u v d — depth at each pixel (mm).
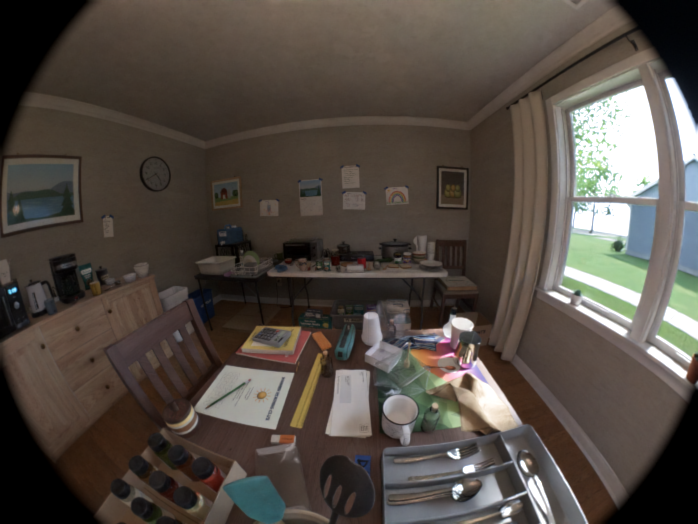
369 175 2268
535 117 919
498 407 396
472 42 770
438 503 207
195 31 563
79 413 392
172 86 957
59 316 466
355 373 605
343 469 123
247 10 547
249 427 387
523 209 1212
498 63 889
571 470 367
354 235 2449
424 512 195
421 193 2270
